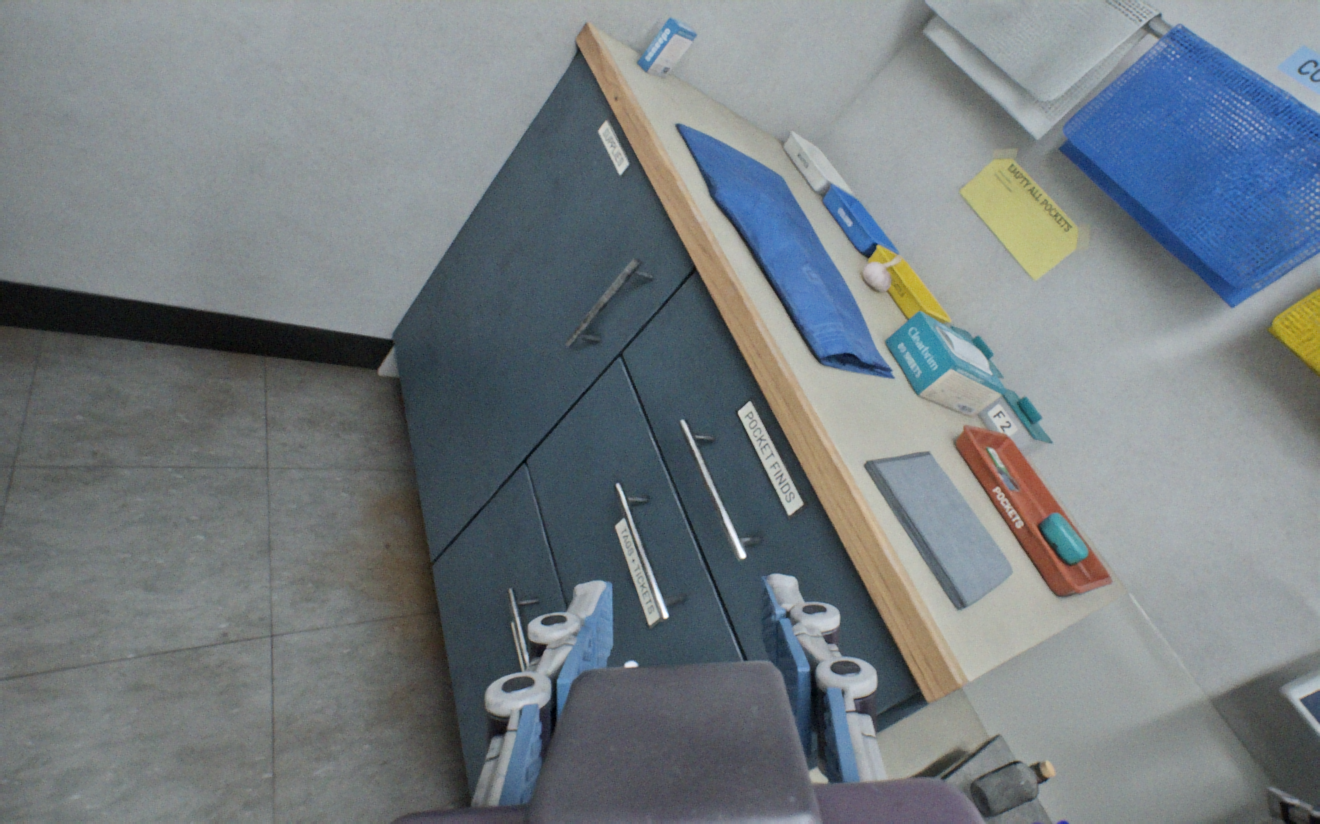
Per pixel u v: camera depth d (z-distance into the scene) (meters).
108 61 0.880
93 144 0.944
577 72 1.123
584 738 0.082
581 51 1.095
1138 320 1.049
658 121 0.990
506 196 1.208
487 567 1.037
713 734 0.082
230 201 1.082
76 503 0.992
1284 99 0.891
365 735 1.033
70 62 0.866
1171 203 0.942
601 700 0.090
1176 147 0.960
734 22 1.220
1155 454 1.002
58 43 0.847
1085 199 1.133
